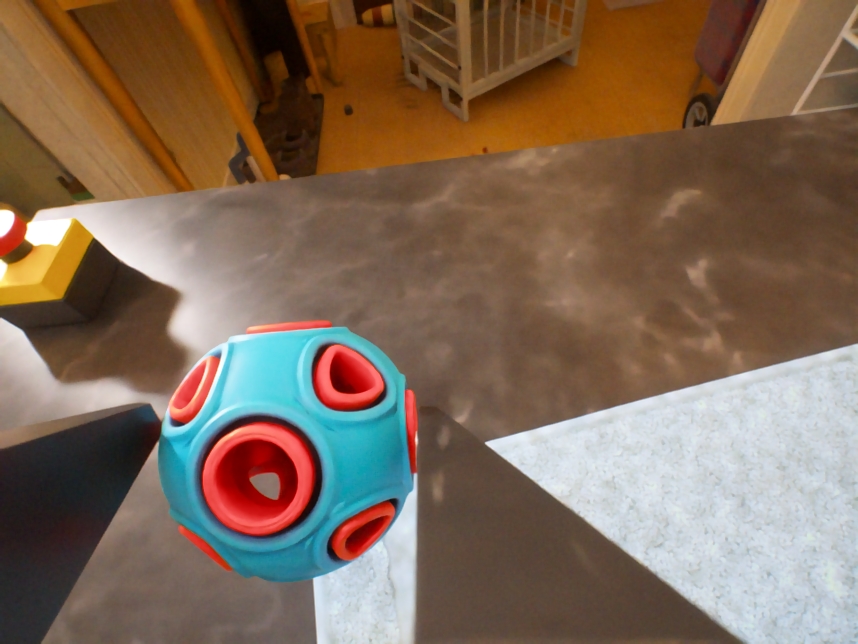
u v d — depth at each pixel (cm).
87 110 93.3
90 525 9.9
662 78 163.3
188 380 12.0
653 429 26.2
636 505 24.1
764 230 33.4
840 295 29.8
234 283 37.2
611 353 29.5
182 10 85.1
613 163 39.4
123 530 27.2
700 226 34.4
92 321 36.8
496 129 159.1
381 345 32.1
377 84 185.4
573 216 36.5
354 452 10.7
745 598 21.4
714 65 128.2
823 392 26.1
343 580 23.9
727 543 22.7
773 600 21.2
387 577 23.7
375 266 36.3
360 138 166.4
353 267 36.5
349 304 34.5
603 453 25.8
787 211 34.1
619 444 26.0
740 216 34.4
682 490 24.2
